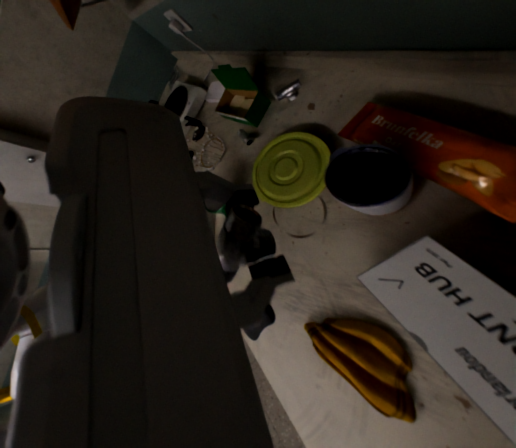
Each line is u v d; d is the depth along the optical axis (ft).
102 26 2.874
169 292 0.245
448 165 0.726
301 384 1.074
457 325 0.596
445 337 0.607
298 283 1.199
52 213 4.031
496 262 0.717
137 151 0.357
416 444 0.757
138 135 0.380
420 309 0.656
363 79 1.181
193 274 0.265
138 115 0.408
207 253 0.288
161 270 0.256
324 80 1.364
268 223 1.441
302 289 1.175
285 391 1.123
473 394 0.552
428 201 0.875
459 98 0.874
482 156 0.667
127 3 2.449
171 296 0.243
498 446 0.640
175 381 0.201
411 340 0.823
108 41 2.995
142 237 0.273
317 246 1.166
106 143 0.356
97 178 0.311
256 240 0.392
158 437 0.177
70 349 0.191
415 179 0.921
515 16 0.624
